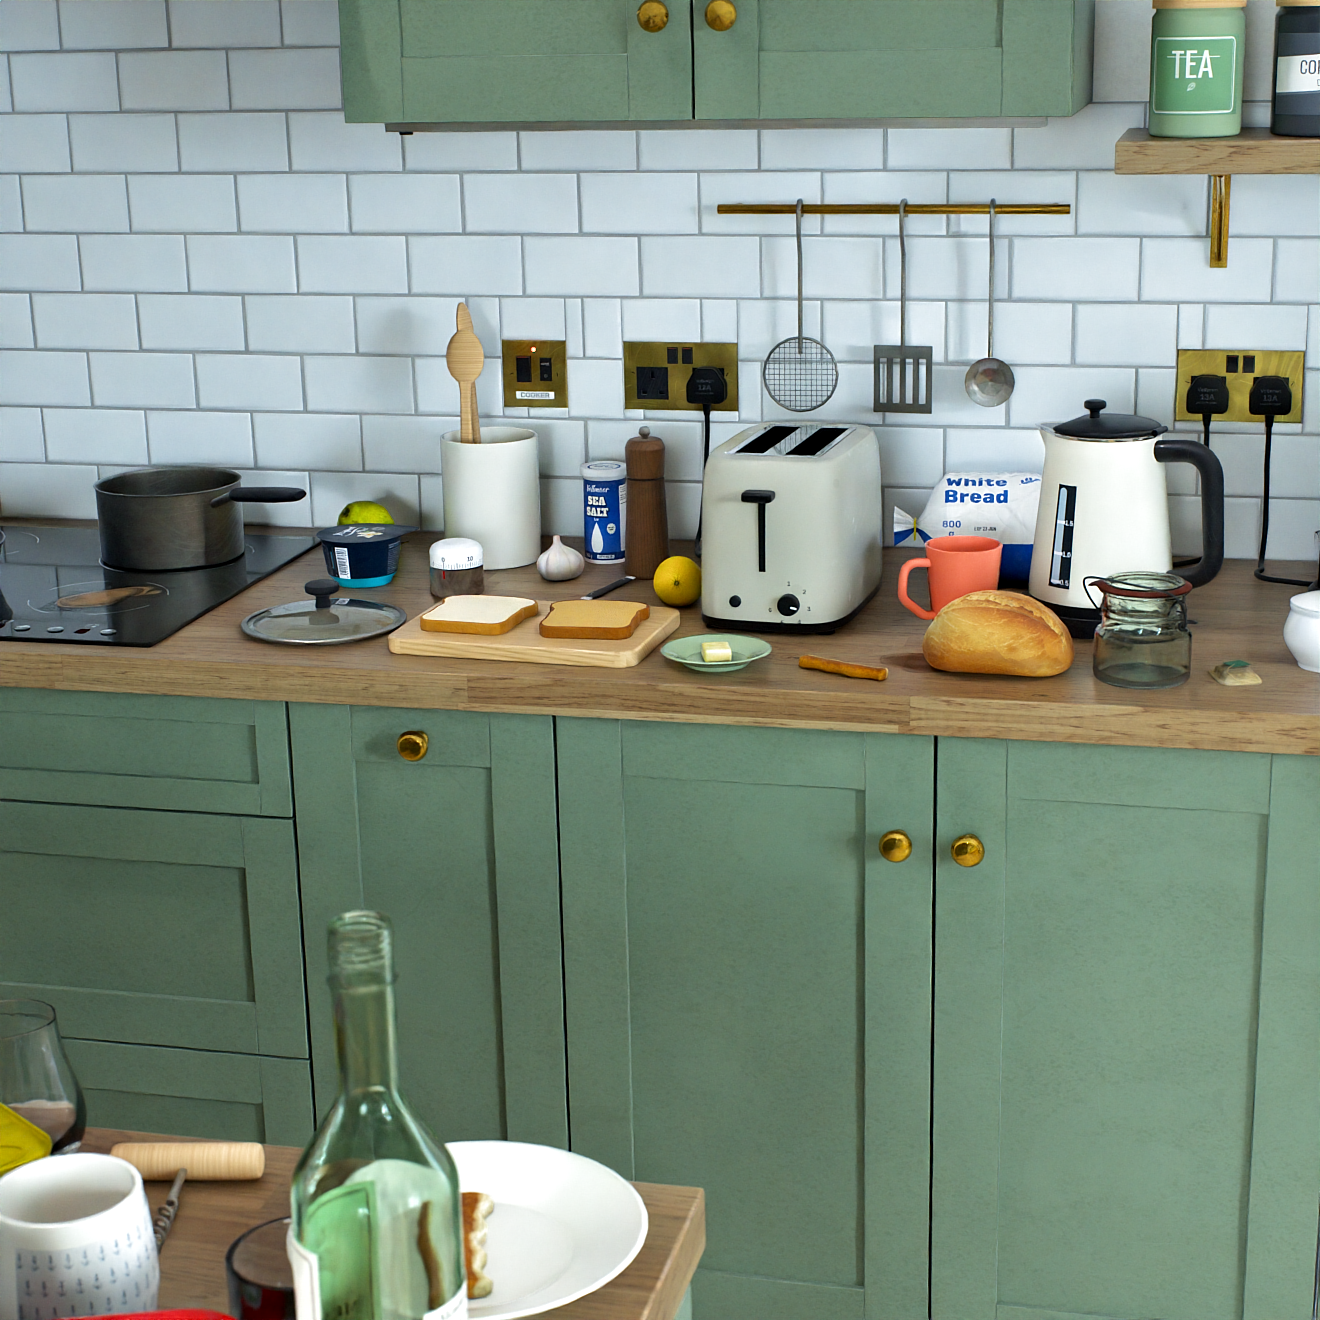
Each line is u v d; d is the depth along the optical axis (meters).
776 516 2.530
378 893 2.596
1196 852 2.362
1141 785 2.349
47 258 3.124
